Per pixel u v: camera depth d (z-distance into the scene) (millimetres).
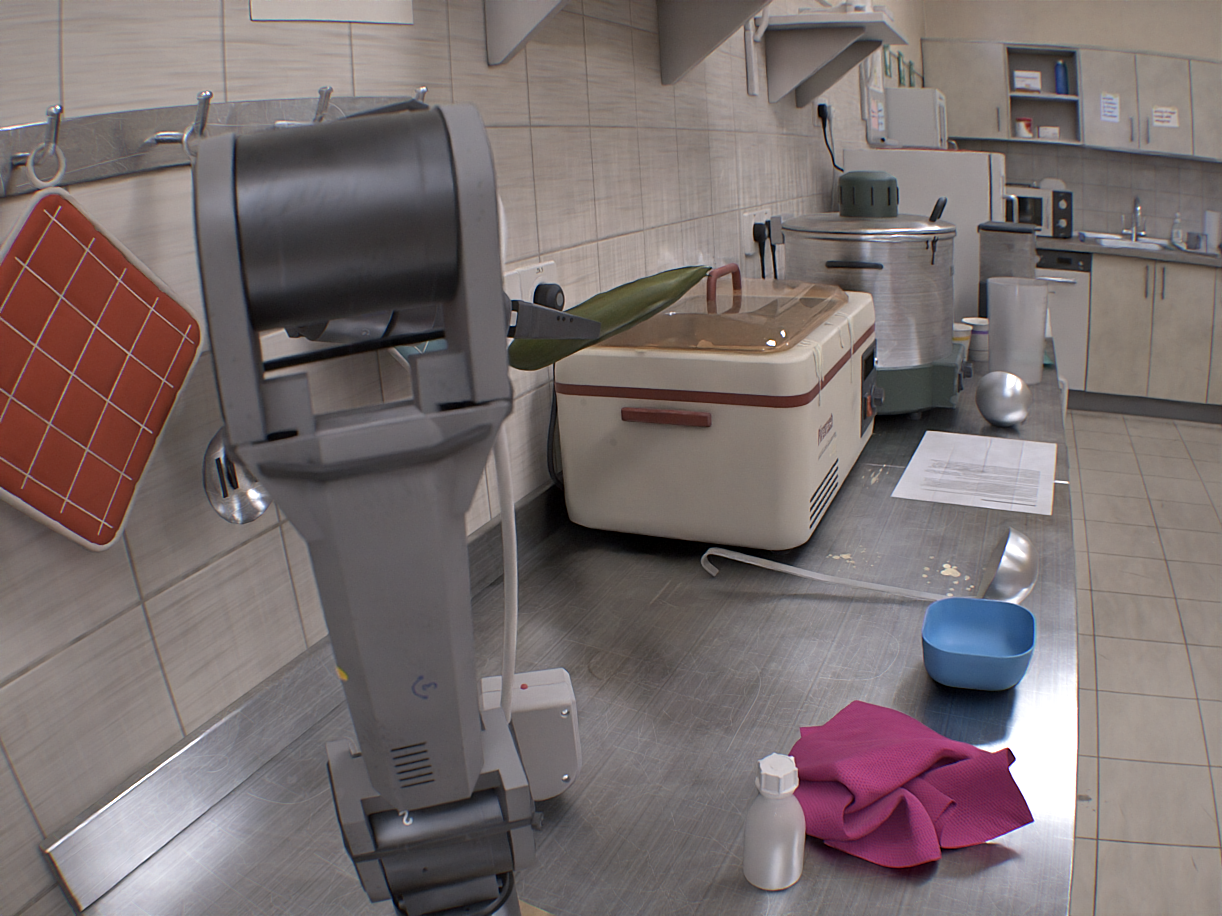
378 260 233
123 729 547
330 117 680
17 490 423
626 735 695
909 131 3118
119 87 487
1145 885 1448
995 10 4342
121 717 546
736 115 1613
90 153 475
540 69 976
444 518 254
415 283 244
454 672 298
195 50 540
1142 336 4130
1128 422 4233
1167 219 4326
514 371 1002
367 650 276
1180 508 3158
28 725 470
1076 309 4247
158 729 578
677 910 513
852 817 572
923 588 890
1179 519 3061
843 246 1346
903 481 1174
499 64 881
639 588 936
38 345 428
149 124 515
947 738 651
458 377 261
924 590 886
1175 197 4261
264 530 676
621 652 817
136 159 511
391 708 300
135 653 559
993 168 2003
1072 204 4551
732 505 962
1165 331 4064
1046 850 520
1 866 437
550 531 1074
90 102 468
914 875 520
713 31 1225
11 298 404
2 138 409
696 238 1473
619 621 872
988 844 536
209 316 218
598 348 978
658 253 1335
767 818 546
